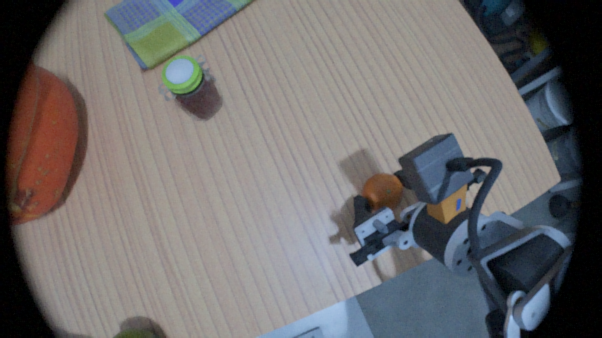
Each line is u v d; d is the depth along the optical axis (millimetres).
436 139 188
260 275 324
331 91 370
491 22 1113
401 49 384
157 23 377
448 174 182
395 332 1021
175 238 332
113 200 340
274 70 376
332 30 390
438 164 180
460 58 383
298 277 323
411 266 326
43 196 272
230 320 313
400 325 1027
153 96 369
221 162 350
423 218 221
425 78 375
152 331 309
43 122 250
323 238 332
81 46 388
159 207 339
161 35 371
